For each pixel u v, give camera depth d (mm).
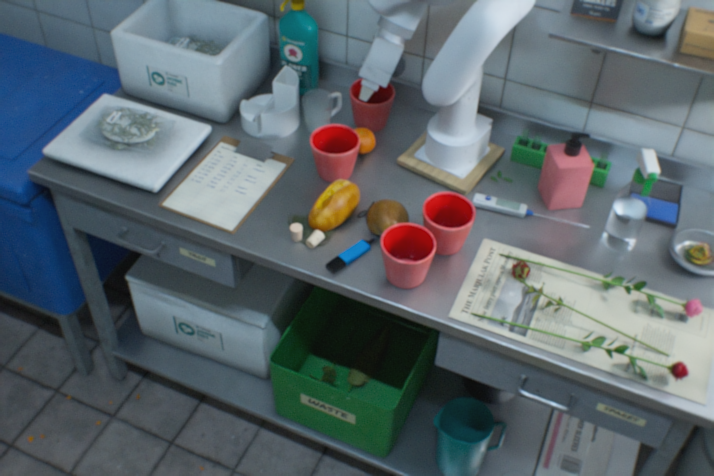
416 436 2202
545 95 1897
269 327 2171
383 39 1701
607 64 1780
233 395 2279
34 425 2380
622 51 1526
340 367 2335
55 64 2244
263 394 2283
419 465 2143
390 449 2137
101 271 2345
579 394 1585
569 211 1812
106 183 1843
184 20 2117
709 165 1838
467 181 1851
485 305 1618
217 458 2320
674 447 1593
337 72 2094
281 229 1755
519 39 1830
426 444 2186
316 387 2038
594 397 1572
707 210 1824
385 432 2048
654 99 1788
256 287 2213
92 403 2435
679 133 1817
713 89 1716
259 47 2029
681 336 1575
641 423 1563
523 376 1616
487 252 1717
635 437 1599
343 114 2035
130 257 2840
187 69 1921
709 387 1500
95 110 1975
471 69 1572
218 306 2166
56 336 2601
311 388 2052
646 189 1577
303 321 2222
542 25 1784
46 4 2409
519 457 2166
